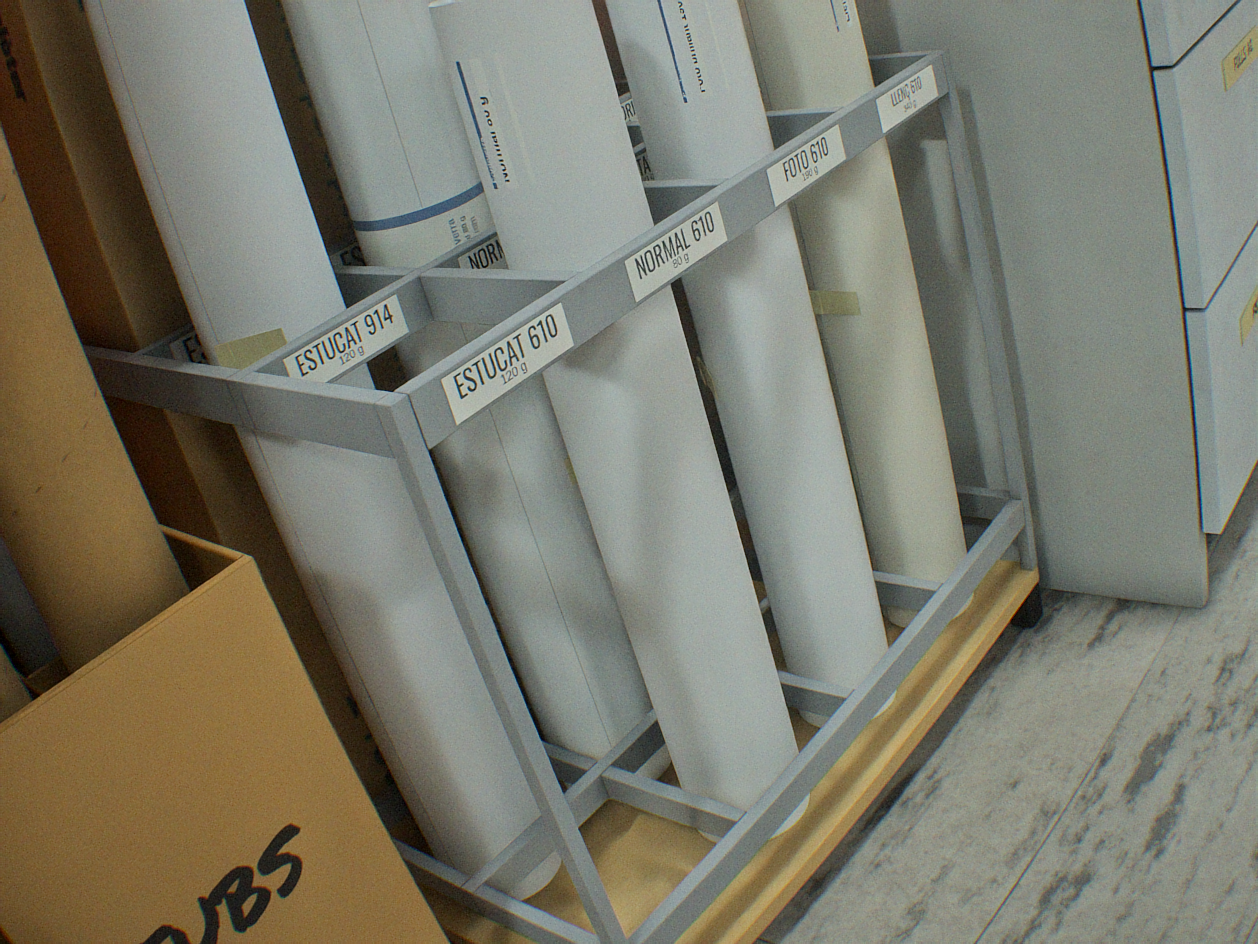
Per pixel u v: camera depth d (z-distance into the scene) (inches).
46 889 20.03
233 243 28.02
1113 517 42.77
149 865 21.89
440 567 24.38
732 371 34.83
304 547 30.69
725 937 31.58
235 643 23.76
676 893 29.90
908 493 40.50
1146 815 33.81
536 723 41.68
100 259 30.47
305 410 25.09
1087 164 38.16
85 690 21.18
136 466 34.74
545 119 27.95
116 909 21.18
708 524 31.75
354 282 32.00
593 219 28.80
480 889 31.56
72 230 30.96
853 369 39.39
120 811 21.52
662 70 32.02
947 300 43.56
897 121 35.67
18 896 19.52
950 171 41.38
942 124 40.83
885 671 36.22
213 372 27.48
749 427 35.34
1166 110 35.82
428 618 31.96
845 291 38.27
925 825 36.53
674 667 32.75
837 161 33.45
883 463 40.28
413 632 31.68
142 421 32.98
